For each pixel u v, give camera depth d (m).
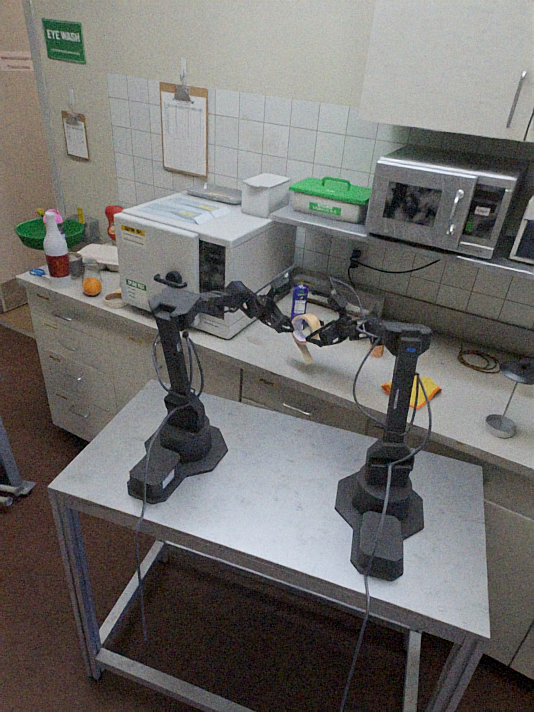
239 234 1.588
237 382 1.731
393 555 1.042
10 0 3.029
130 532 2.129
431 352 1.760
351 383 1.569
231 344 1.720
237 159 2.005
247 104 1.887
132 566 1.998
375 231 1.489
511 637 1.619
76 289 1.994
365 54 1.626
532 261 1.385
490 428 1.404
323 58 1.692
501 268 1.381
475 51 1.226
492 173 1.321
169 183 2.218
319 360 1.670
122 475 1.249
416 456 1.375
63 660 1.701
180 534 1.130
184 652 1.742
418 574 1.072
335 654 1.768
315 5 1.637
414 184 1.380
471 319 1.806
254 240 1.666
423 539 1.147
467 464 1.362
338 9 1.610
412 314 1.907
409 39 1.281
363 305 1.893
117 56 2.075
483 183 1.323
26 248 3.603
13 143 3.292
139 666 1.566
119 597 1.890
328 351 1.722
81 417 2.334
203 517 1.157
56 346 2.182
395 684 1.703
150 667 1.567
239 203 1.862
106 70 2.130
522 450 1.359
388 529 1.096
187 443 1.255
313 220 1.626
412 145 1.669
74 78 2.229
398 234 1.460
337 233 1.570
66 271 1.971
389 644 1.810
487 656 1.803
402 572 1.062
